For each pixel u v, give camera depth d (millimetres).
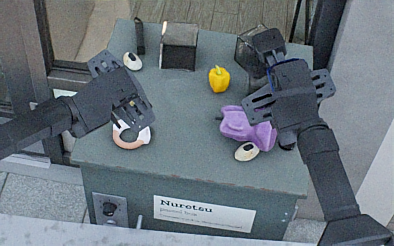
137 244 1174
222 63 1399
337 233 706
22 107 1861
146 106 1052
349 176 1756
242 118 1216
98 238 1177
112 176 1264
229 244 1186
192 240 1187
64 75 1709
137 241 1179
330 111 1549
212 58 1407
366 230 710
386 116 1530
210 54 1415
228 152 1244
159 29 1459
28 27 1556
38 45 1605
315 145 783
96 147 1234
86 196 1347
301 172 1223
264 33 977
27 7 1500
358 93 1481
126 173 1247
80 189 2001
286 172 1221
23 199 1962
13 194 1971
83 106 870
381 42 1340
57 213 1939
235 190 1236
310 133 794
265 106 992
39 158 2062
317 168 766
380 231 711
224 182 1199
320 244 698
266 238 1375
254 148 1229
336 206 734
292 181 1208
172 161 1223
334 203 736
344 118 1561
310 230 1950
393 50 1352
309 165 781
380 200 1832
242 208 1287
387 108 1506
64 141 1977
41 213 1934
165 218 1368
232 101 1330
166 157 1228
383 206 1855
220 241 1189
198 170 1213
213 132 1274
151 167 1211
